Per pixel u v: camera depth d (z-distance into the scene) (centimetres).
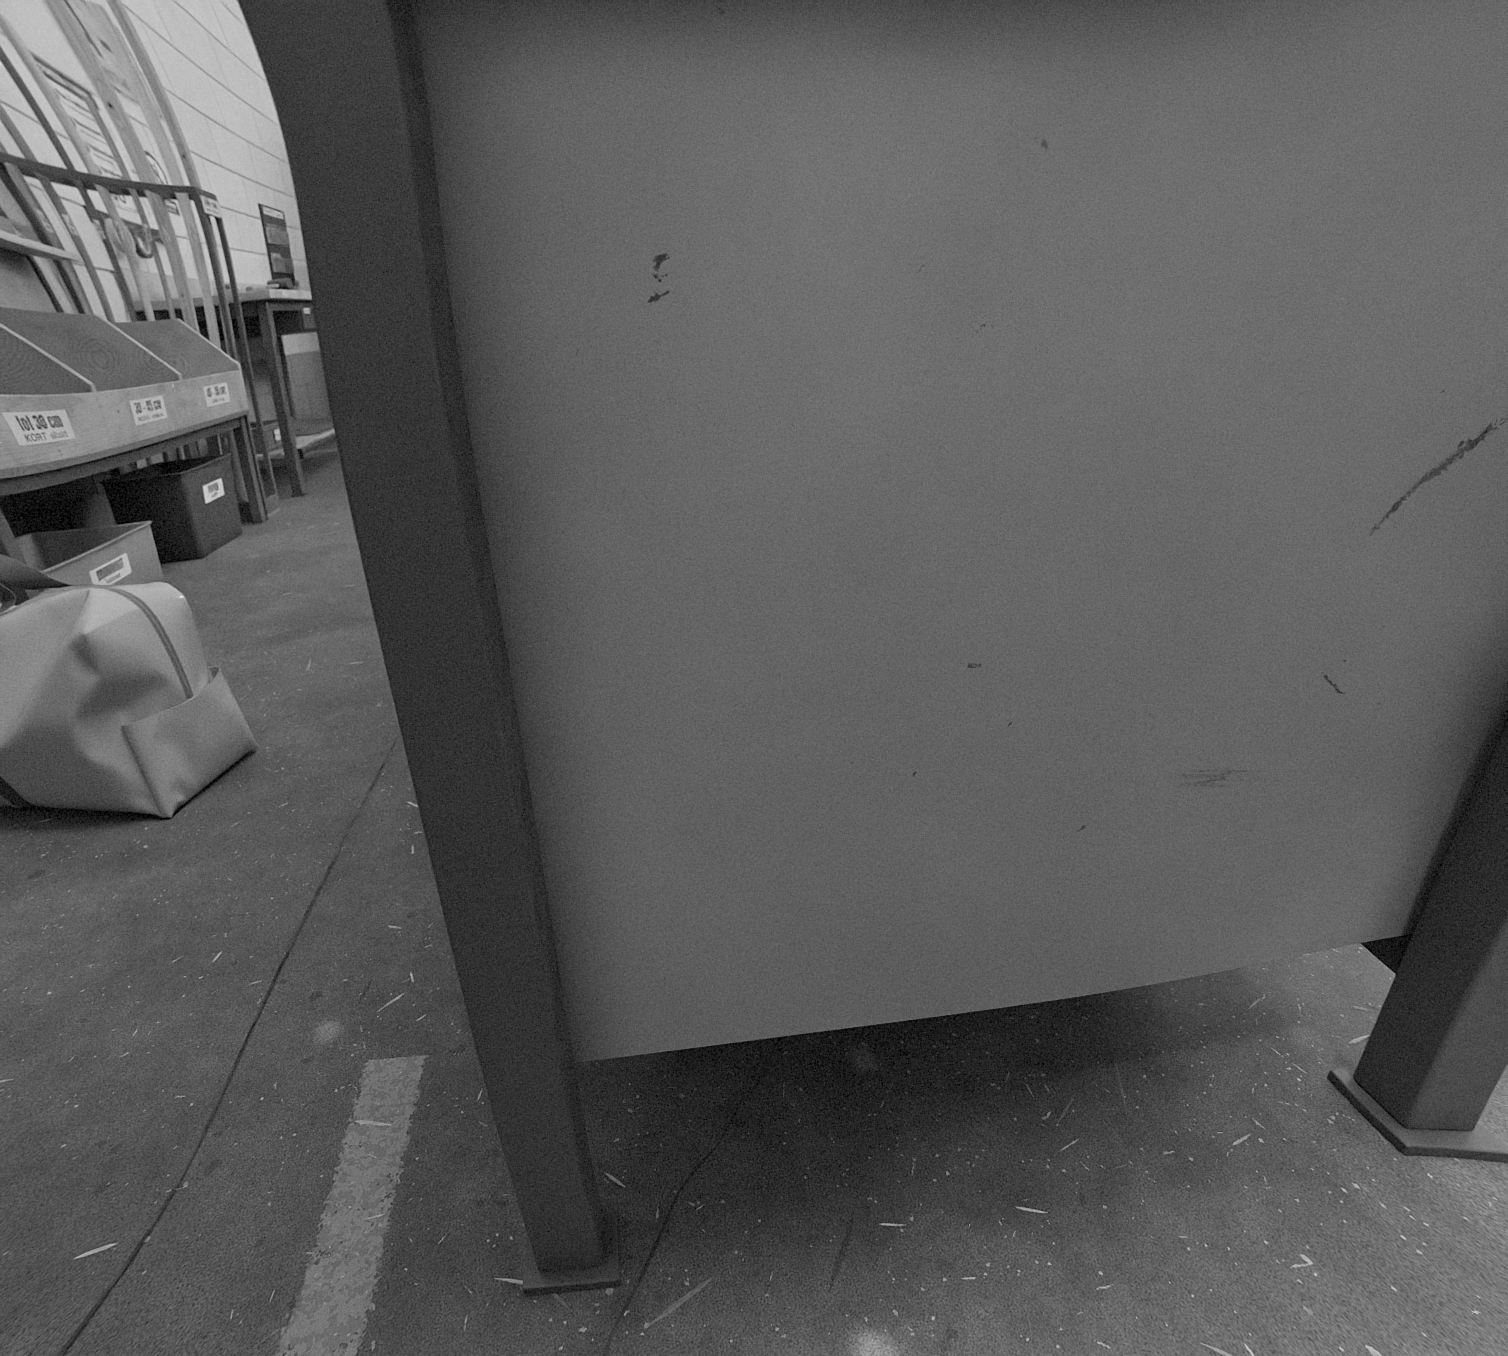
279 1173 70.1
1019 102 38.3
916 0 36.1
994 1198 66.7
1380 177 41.9
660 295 40.3
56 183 289.9
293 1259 63.0
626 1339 57.5
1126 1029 82.2
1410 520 50.5
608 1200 67.0
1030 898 59.2
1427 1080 65.9
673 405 42.5
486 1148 73.0
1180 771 56.2
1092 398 44.9
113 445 222.6
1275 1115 71.1
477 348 40.2
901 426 44.3
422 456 36.4
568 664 47.5
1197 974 64.9
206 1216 66.4
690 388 42.2
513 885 46.2
